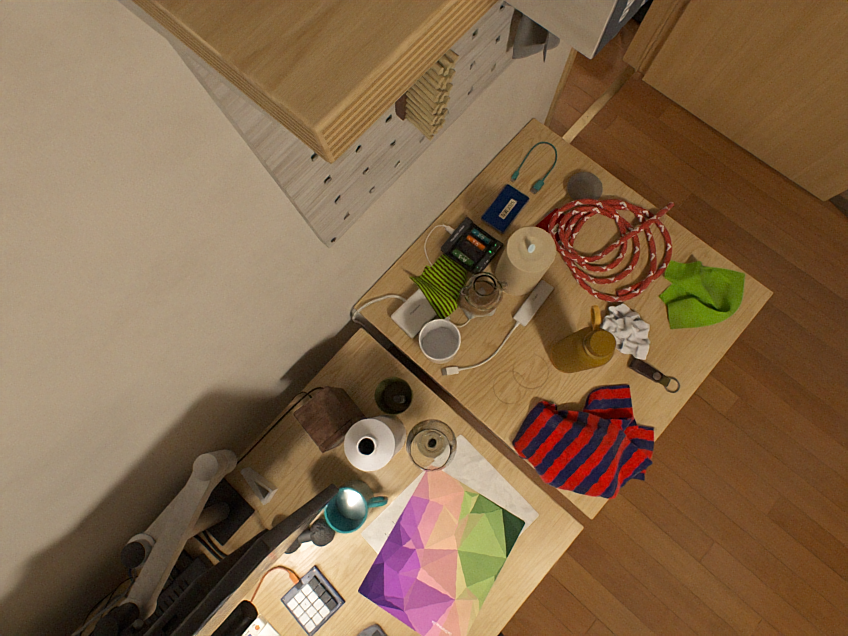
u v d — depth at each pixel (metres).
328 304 0.843
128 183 0.332
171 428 0.681
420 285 0.929
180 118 0.328
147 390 0.552
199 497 0.643
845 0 1.226
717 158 1.779
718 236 1.715
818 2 1.267
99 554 0.812
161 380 0.562
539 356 0.924
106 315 0.408
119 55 0.268
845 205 1.700
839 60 1.337
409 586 0.866
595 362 0.734
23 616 0.741
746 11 1.402
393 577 0.871
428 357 0.850
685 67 1.678
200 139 0.355
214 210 0.424
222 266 0.496
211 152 0.373
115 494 0.688
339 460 0.920
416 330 0.918
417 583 0.866
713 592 1.477
